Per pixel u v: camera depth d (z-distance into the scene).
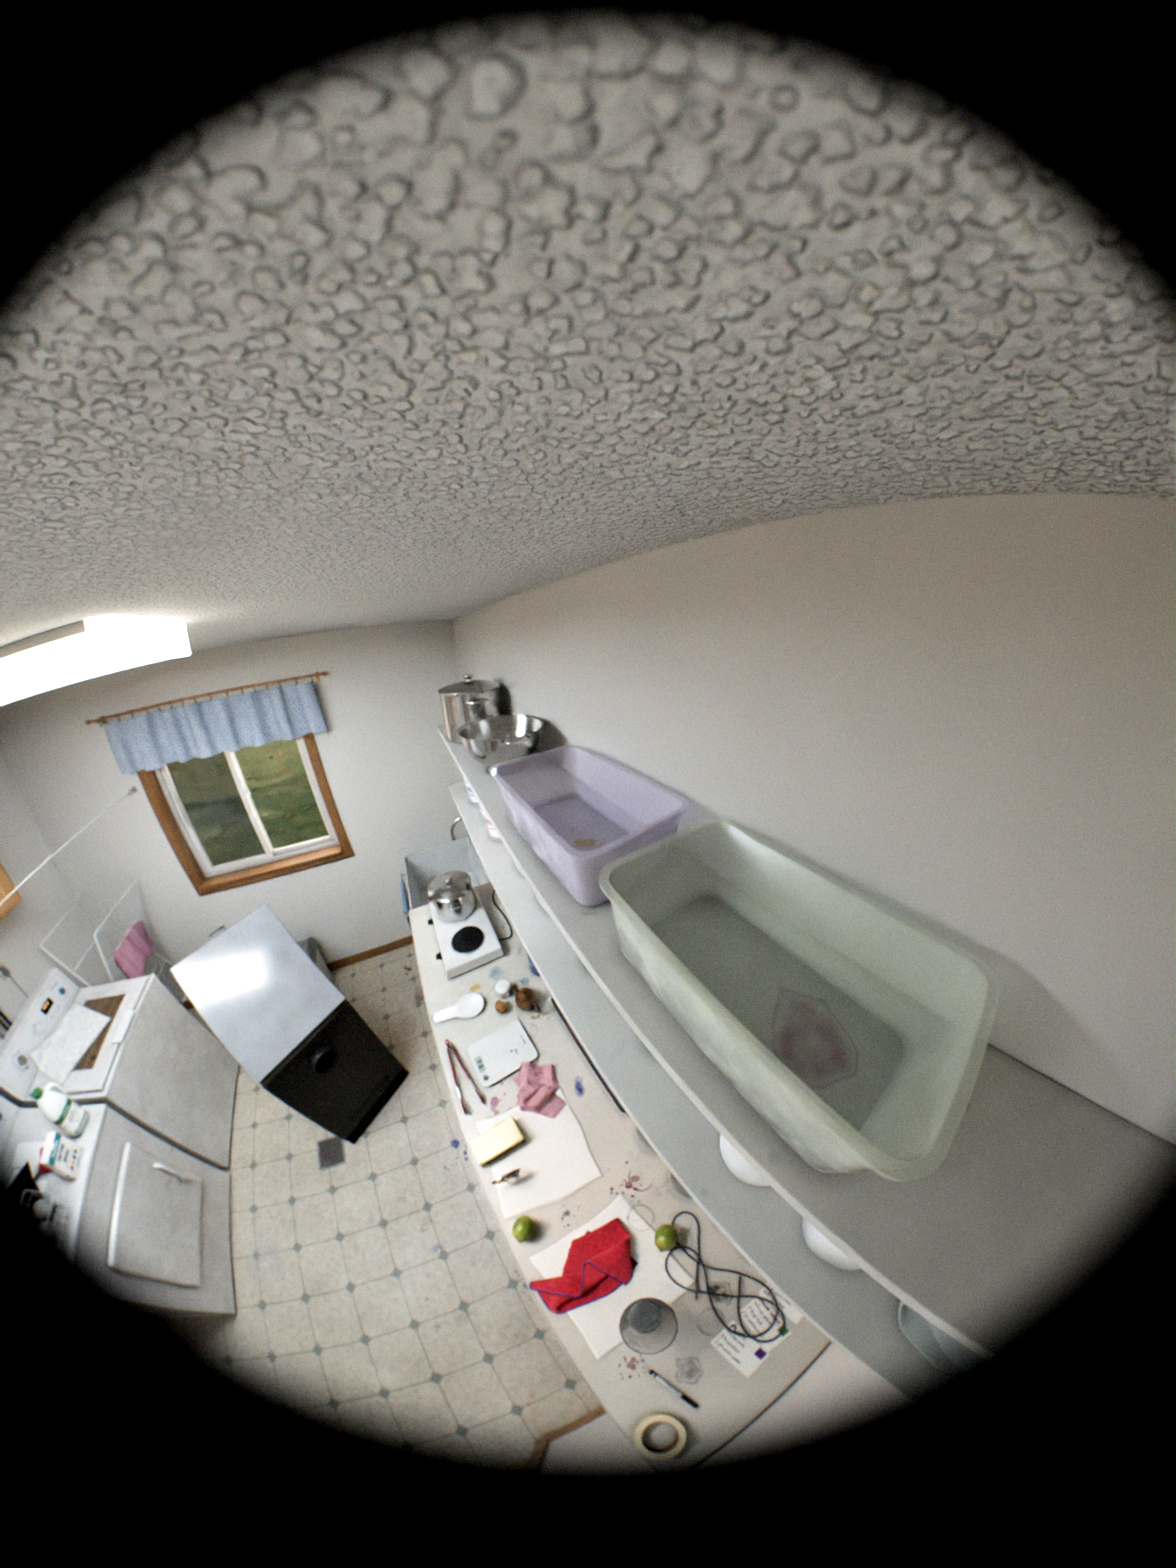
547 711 0.905
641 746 0.579
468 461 0.179
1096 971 0.098
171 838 1.218
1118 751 0.100
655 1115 0.349
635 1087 0.391
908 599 0.215
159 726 1.104
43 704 0.673
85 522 0.083
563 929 0.393
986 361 0.050
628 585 0.518
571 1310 0.248
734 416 0.134
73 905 0.757
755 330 0.076
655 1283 0.303
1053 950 0.132
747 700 0.381
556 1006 1.110
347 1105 0.974
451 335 0.079
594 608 0.614
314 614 0.818
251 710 1.337
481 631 1.348
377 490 0.196
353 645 1.626
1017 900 0.163
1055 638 0.129
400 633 1.751
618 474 0.213
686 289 0.063
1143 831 0.083
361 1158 0.889
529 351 0.093
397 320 0.066
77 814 0.856
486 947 1.304
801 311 0.063
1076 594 0.110
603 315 0.076
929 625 0.206
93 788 0.913
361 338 0.069
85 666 0.235
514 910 0.765
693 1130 0.322
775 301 0.061
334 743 1.692
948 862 0.216
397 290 0.054
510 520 0.304
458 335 0.079
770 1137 0.161
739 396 0.118
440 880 1.475
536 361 0.099
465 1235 0.664
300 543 0.264
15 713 0.558
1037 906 0.149
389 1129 1.057
